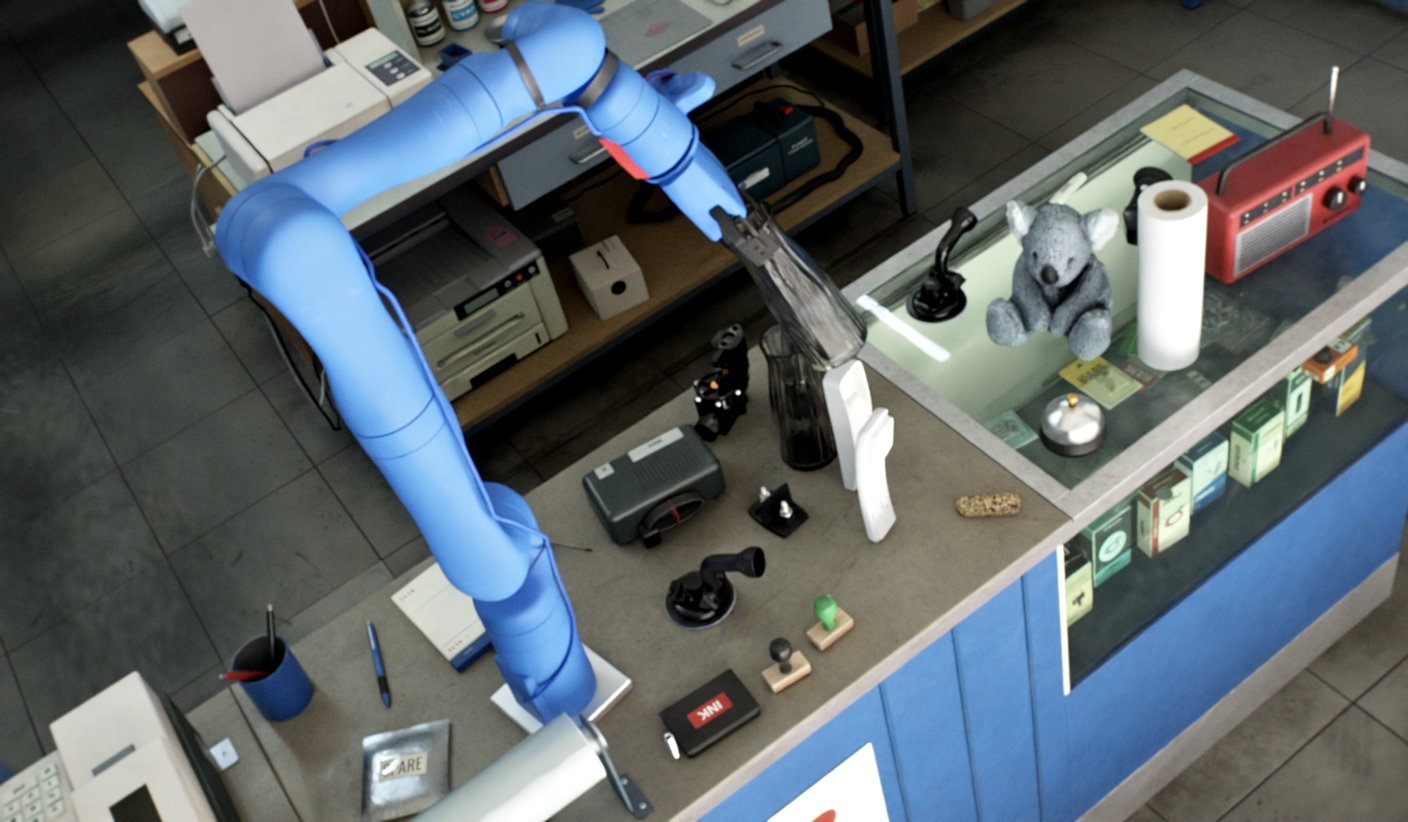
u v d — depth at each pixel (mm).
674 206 3487
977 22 4009
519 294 3181
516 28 1310
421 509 1393
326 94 2834
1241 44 3910
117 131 4932
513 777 1442
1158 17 4086
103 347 4039
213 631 3177
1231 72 3831
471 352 3185
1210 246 1940
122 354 3995
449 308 3098
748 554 1665
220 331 3974
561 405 3459
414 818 1440
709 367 3444
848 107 4096
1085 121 3815
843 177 3531
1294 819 2361
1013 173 3723
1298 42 3862
